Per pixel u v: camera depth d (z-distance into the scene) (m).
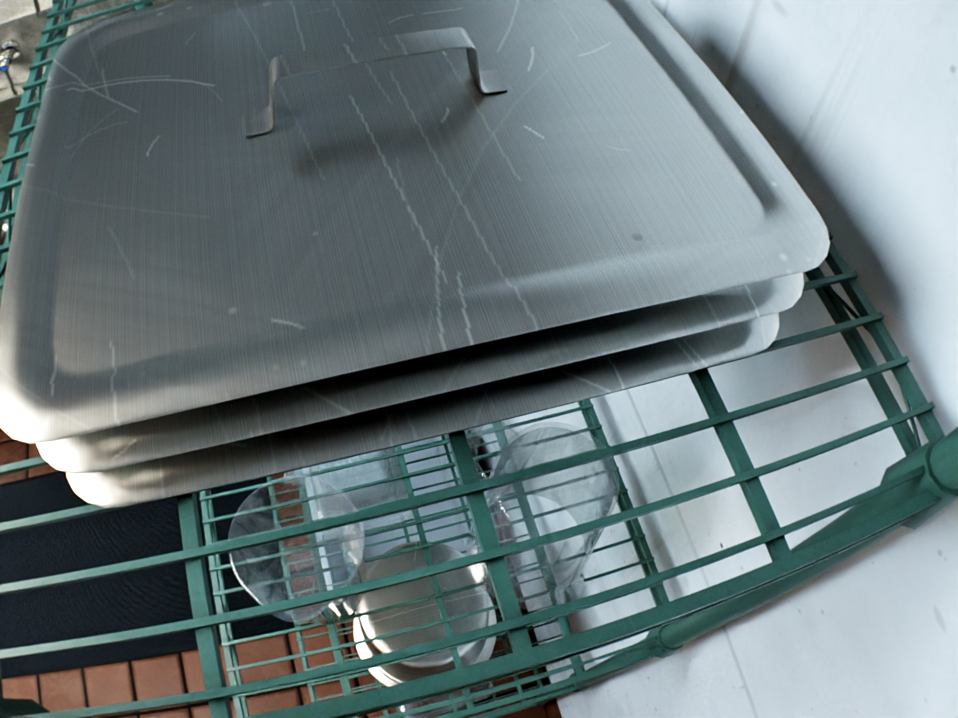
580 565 1.079
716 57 0.433
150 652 1.652
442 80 0.295
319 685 1.648
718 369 0.543
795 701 0.495
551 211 0.255
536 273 0.240
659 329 0.261
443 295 0.234
